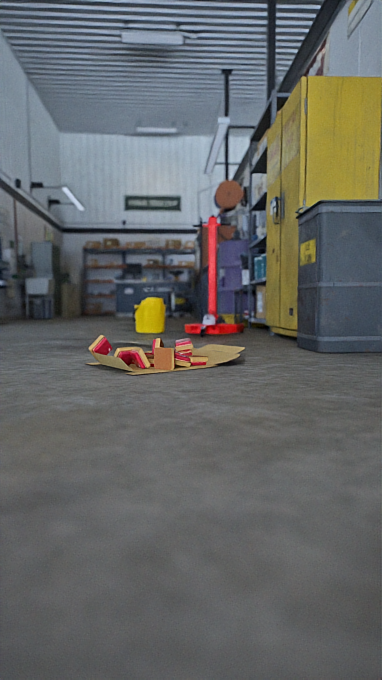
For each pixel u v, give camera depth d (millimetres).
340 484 593
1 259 8798
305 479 610
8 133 9299
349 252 2250
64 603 358
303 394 1202
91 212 14181
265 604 355
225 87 10443
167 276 14460
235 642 316
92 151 14065
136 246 13916
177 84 11110
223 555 425
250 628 329
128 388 1305
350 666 296
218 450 734
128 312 12058
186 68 10382
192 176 14289
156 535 462
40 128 11733
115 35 9145
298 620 338
